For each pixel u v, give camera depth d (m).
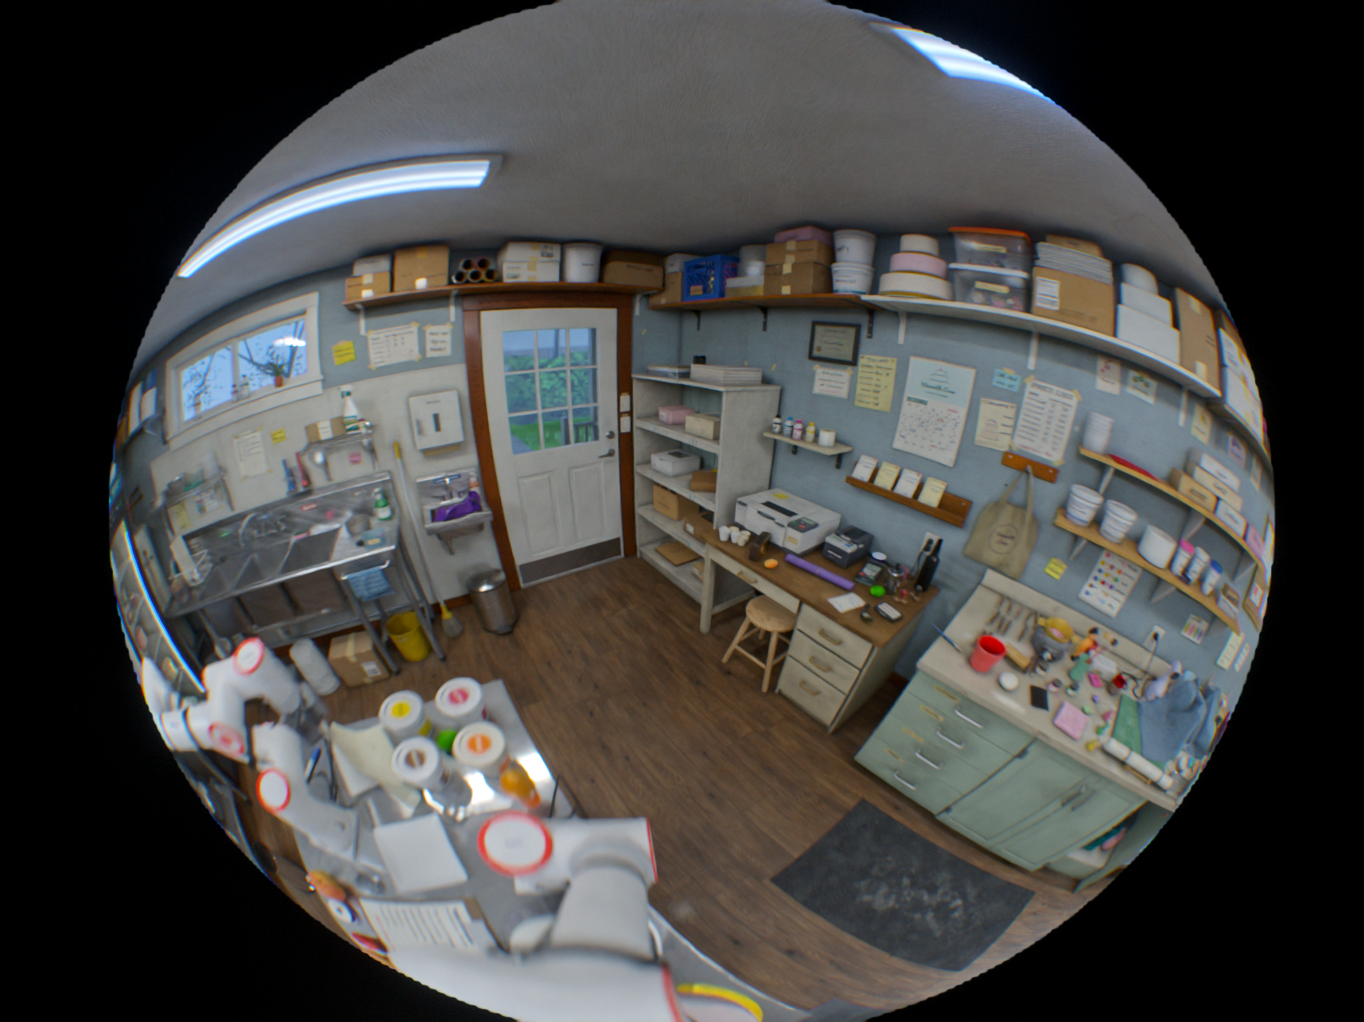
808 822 1.204
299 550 1.492
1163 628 0.687
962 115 0.269
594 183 0.950
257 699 1.180
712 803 1.316
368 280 1.152
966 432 1.340
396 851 0.389
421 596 2.112
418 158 0.489
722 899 0.881
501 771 0.644
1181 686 0.465
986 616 1.213
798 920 0.757
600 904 0.218
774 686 1.955
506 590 2.200
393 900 0.260
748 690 1.931
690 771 1.469
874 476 1.741
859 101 0.361
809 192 0.971
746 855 1.074
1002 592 1.333
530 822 0.413
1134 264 0.431
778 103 0.438
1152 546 0.669
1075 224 0.479
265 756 0.314
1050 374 0.977
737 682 1.984
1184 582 0.539
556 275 1.703
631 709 1.789
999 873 0.689
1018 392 1.109
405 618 1.955
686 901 0.873
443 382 1.820
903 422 1.556
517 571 2.613
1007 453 1.211
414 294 1.361
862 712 1.755
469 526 1.962
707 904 0.860
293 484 1.443
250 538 1.287
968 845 0.912
